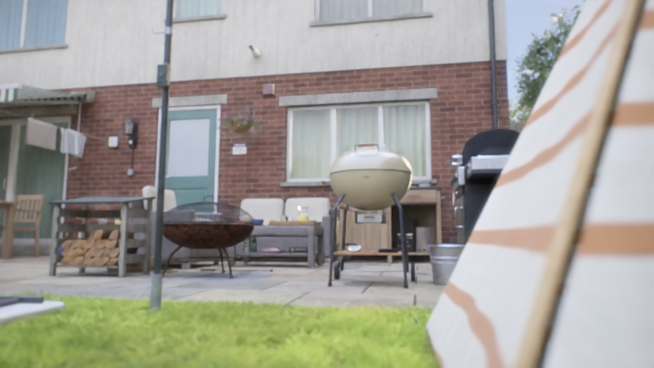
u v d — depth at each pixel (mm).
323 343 1392
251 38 6829
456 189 4090
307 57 6624
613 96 633
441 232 5992
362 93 6411
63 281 3207
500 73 6090
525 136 1244
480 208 3647
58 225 3645
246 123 6171
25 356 1156
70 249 3631
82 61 7348
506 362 522
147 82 7076
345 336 1434
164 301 2107
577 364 461
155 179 6891
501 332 630
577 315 486
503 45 6115
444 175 6071
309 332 1543
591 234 530
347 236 5629
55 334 1404
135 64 7155
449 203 6016
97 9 7413
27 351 1238
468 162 3708
